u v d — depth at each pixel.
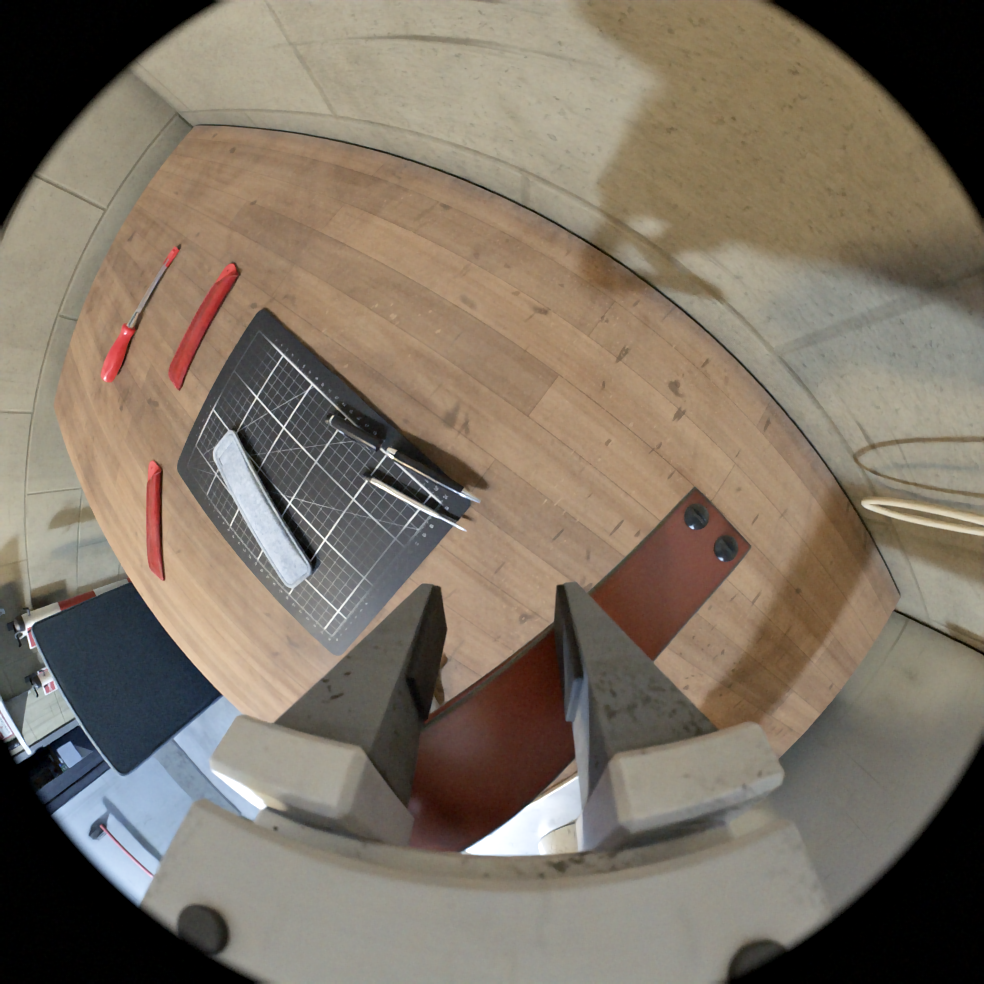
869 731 0.197
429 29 0.083
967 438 0.073
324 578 0.280
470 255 0.250
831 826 0.143
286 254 0.262
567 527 0.263
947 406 0.079
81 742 1.260
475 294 0.253
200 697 0.547
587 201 0.197
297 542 0.275
